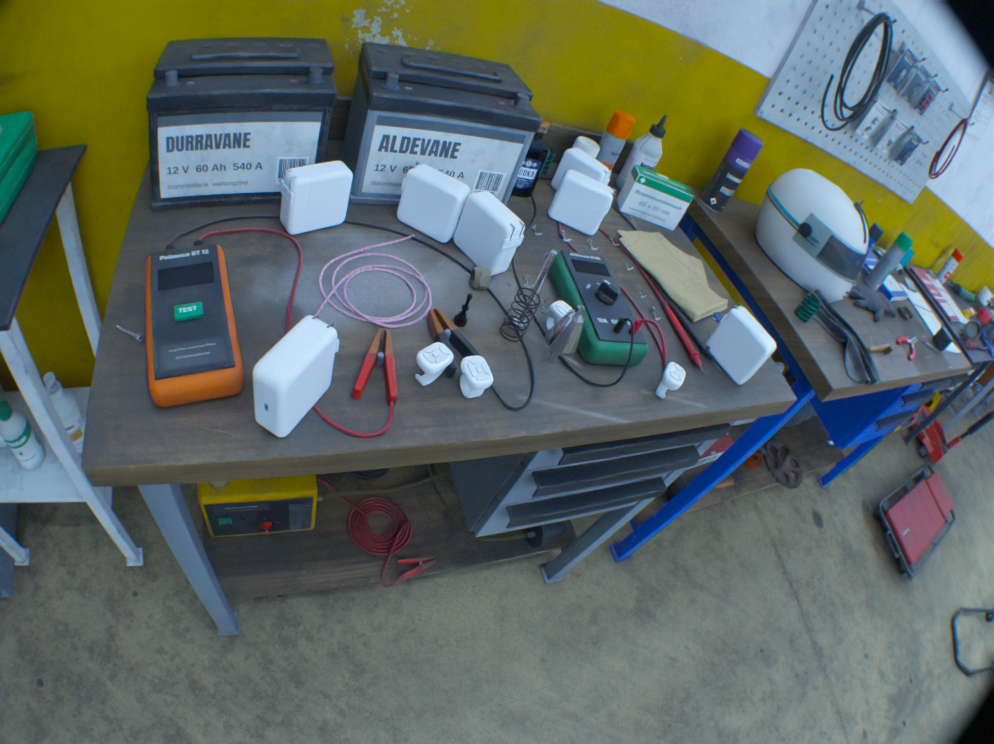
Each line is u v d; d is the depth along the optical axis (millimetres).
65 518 1092
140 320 512
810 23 806
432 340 612
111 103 650
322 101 593
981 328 1687
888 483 2149
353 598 1239
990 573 2006
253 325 554
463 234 710
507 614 1321
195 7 586
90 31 536
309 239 663
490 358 620
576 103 927
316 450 487
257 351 535
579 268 712
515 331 660
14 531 1000
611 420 614
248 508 983
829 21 801
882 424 1389
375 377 558
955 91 991
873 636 1535
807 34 831
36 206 565
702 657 1360
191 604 1097
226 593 1006
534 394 605
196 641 1046
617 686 1254
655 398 659
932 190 1414
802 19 811
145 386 468
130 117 685
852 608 1601
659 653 1343
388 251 688
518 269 740
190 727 910
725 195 1077
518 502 845
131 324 505
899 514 1857
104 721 833
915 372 1033
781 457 1745
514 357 632
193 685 977
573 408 608
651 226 951
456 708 1129
